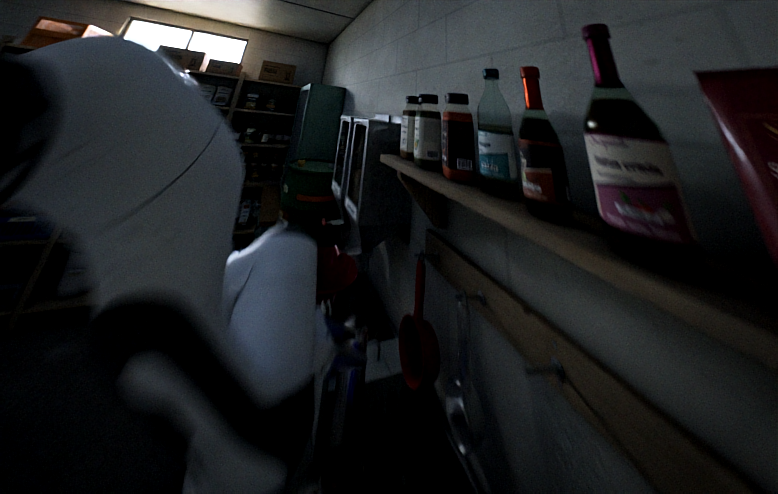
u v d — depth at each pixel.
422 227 0.785
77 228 0.145
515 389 0.454
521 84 0.587
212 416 0.168
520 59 0.605
